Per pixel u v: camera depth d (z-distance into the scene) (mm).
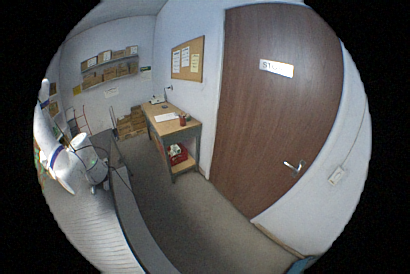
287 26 213
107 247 139
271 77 492
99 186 422
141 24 1331
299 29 166
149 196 1250
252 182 874
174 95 1659
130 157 1822
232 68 691
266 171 724
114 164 1602
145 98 2681
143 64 2128
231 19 452
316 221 280
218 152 1175
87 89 1399
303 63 285
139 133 2495
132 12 803
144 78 2365
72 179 188
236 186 1081
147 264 348
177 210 1142
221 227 967
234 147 955
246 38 478
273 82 496
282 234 583
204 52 834
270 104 568
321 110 298
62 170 145
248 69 594
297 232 424
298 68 327
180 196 1322
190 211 1148
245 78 644
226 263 536
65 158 183
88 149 356
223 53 689
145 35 1635
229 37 569
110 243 170
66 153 202
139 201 1150
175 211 1127
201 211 1157
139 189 1310
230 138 964
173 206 1184
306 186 432
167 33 1236
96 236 153
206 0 429
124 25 1061
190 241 803
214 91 914
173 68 1388
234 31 507
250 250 642
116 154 1827
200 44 805
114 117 2231
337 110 202
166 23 1147
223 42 631
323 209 260
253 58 525
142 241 571
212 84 921
